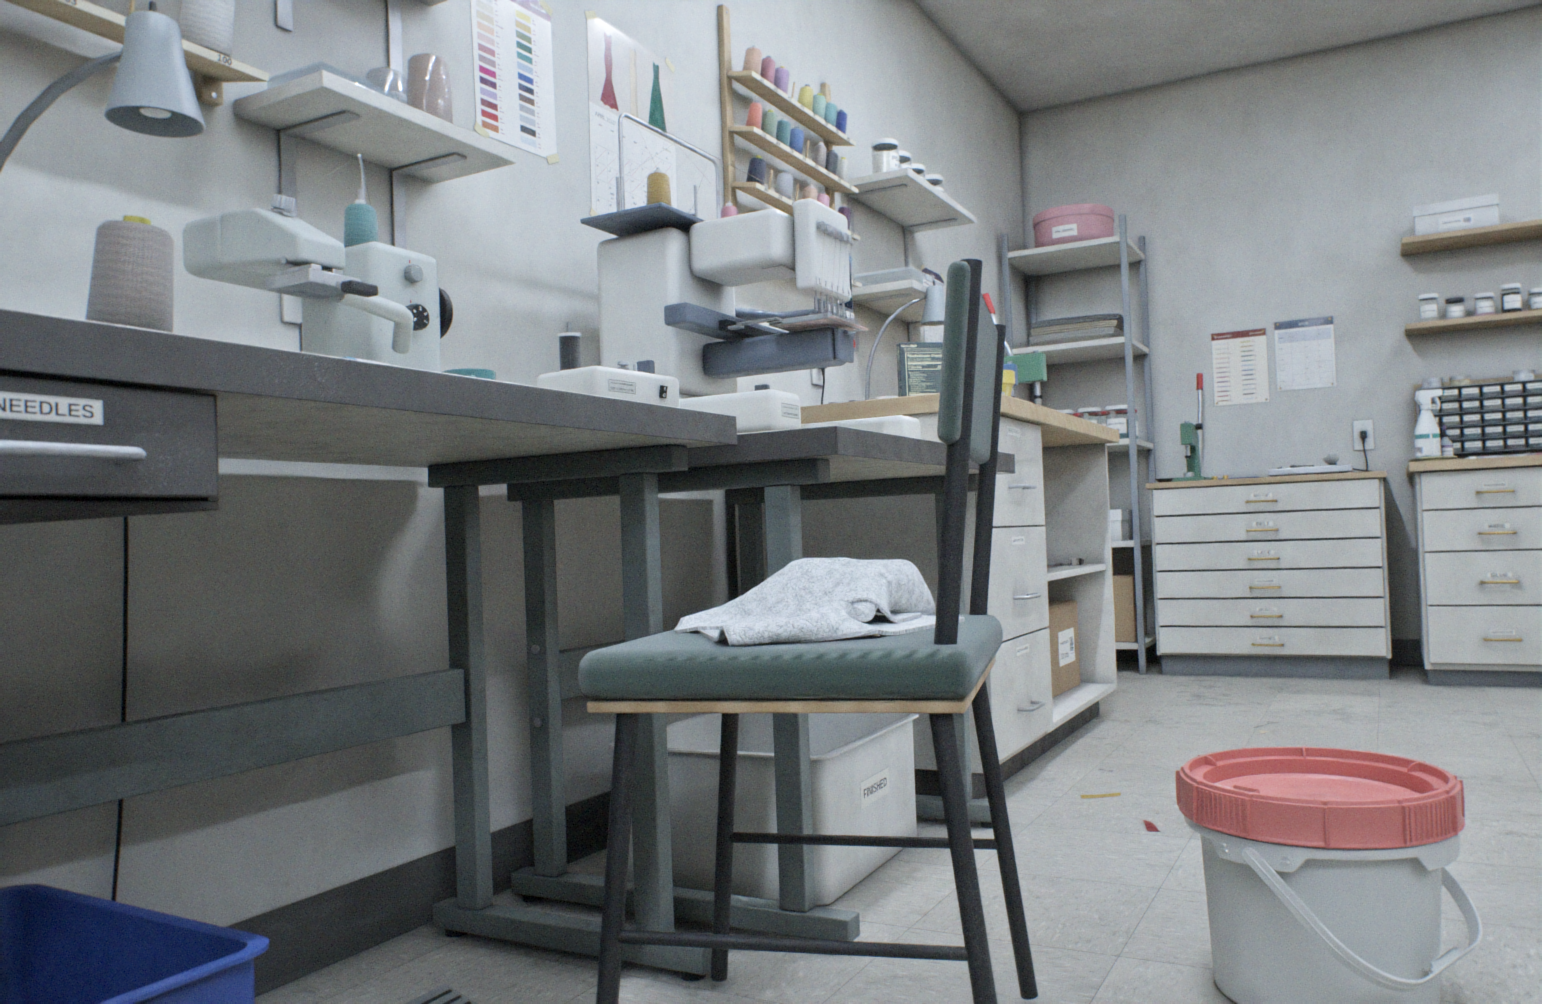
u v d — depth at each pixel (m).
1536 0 3.970
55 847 1.263
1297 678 3.988
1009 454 2.183
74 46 1.319
